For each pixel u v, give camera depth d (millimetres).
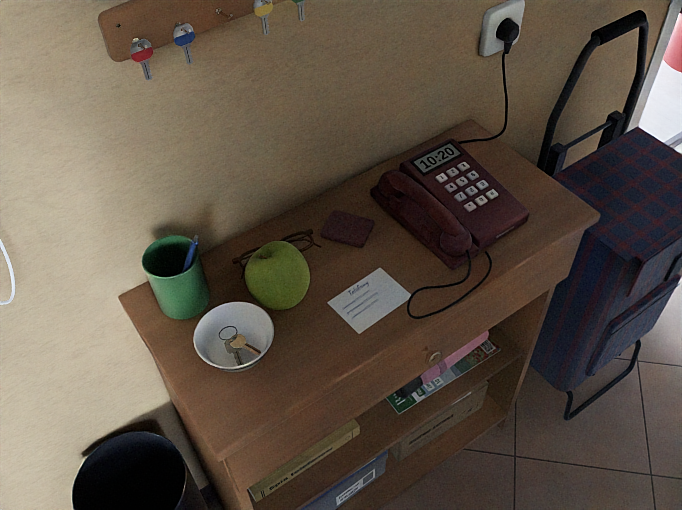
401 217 1080
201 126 913
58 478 1219
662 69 2738
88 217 896
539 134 1472
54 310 962
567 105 1465
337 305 992
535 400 1767
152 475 1360
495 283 1020
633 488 1603
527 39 1227
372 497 1521
